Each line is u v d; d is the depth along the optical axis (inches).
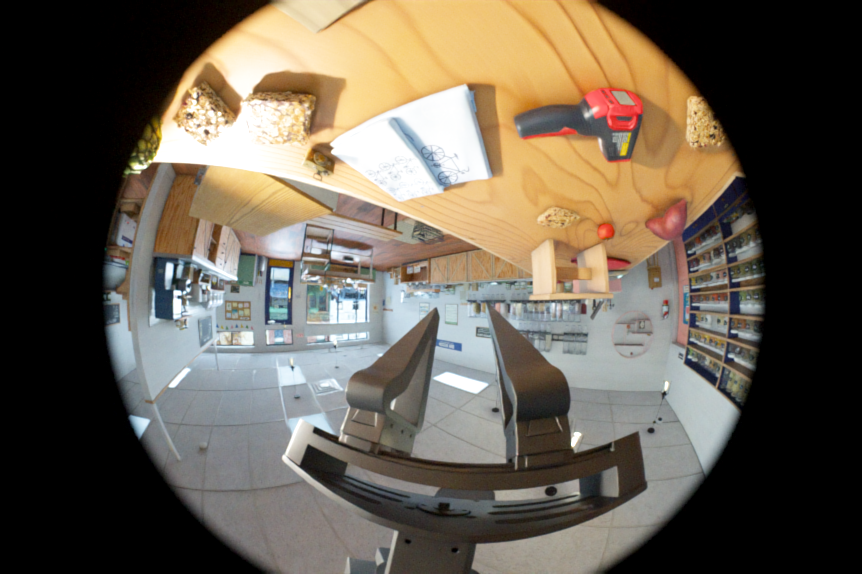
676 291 59.78
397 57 3.28
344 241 141.94
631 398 70.86
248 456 32.95
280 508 18.54
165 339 22.63
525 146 7.88
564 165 8.59
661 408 44.33
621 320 94.24
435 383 147.87
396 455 2.02
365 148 7.90
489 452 64.21
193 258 32.15
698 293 29.49
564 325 126.19
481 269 159.74
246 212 24.04
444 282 187.52
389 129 6.67
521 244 26.23
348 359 195.51
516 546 15.06
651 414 45.91
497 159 9.42
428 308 230.08
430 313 4.69
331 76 3.53
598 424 62.35
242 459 29.52
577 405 88.00
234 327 140.03
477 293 184.78
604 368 98.82
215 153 4.29
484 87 4.65
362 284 260.80
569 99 4.01
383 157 8.87
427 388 4.05
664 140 2.71
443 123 6.59
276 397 87.99
